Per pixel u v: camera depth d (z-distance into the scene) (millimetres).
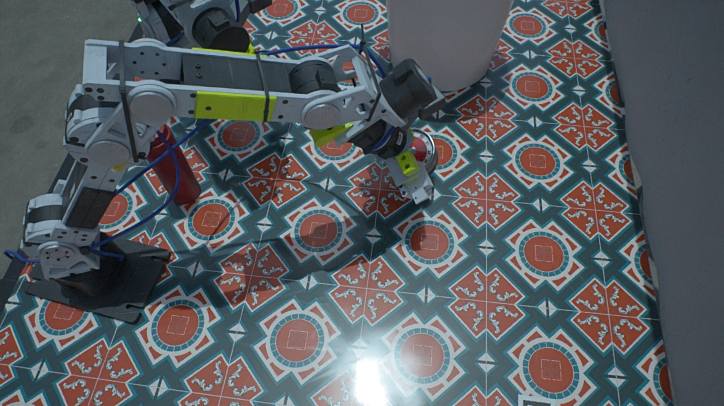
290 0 1154
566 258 805
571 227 834
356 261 808
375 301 773
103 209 613
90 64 475
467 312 761
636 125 895
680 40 774
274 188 884
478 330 747
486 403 693
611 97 983
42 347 742
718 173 646
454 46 884
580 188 874
